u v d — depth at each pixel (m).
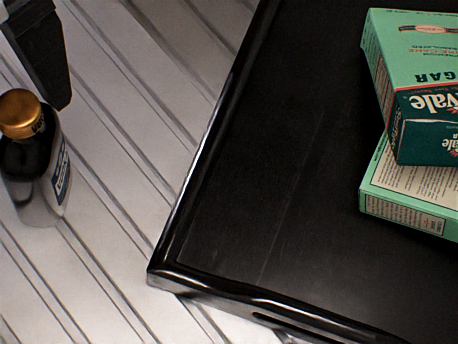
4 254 0.703
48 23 0.606
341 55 0.786
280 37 0.791
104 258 0.705
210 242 0.708
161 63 0.782
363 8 0.808
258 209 0.721
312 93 0.768
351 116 0.761
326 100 0.766
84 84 0.771
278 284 0.696
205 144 0.718
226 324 0.688
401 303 0.694
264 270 0.700
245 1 0.819
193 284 0.670
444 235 0.695
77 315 0.685
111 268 0.702
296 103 0.764
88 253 0.716
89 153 0.743
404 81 0.668
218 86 0.775
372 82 0.776
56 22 0.609
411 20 0.744
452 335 0.685
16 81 0.782
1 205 0.720
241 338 0.684
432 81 0.669
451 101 0.651
